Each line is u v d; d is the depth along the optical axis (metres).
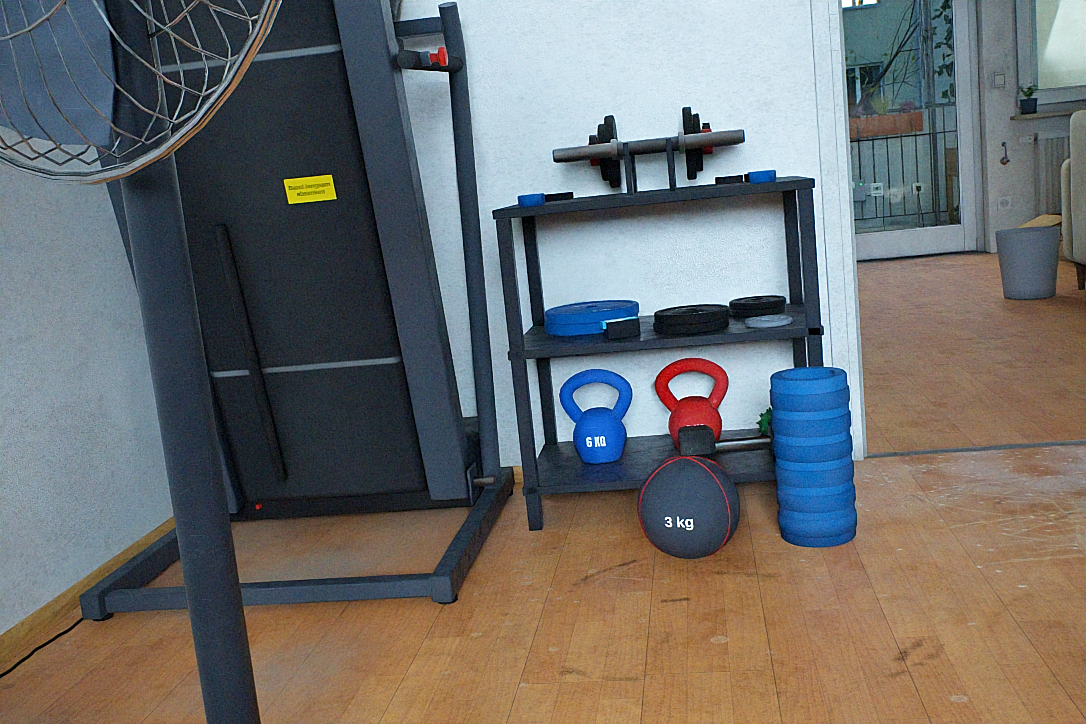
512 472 2.773
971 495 2.393
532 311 2.749
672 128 2.675
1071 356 3.700
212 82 2.186
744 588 2.010
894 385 3.540
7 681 1.935
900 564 2.047
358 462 2.507
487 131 2.731
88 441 2.388
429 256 2.301
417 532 2.535
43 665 1.990
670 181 2.367
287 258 2.322
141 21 0.643
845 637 1.768
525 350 2.391
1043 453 2.644
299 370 2.427
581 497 2.675
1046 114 6.780
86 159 2.469
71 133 0.657
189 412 0.678
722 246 2.709
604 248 2.746
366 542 2.501
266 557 2.468
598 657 1.788
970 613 1.808
